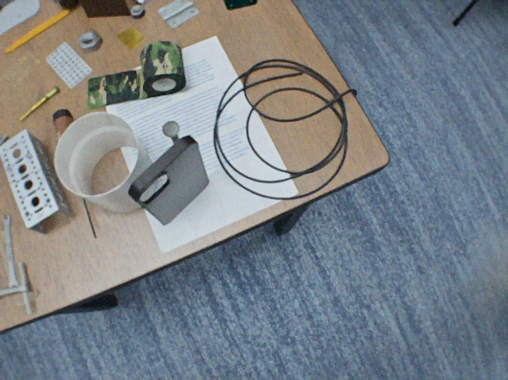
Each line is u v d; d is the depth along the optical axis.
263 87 0.528
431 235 1.203
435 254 1.185
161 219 0.440
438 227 1.210
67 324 1.136
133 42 0.551
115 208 0.457
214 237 0.473
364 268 1.179
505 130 1.306
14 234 0.475
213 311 1.150
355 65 1.376
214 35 0.553
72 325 1.135
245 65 0.538
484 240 1.193
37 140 0.493
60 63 0.546
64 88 0.533
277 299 1.158
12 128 0.518
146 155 0.453
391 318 1.133
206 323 1.140
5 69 0.547
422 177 1.257
